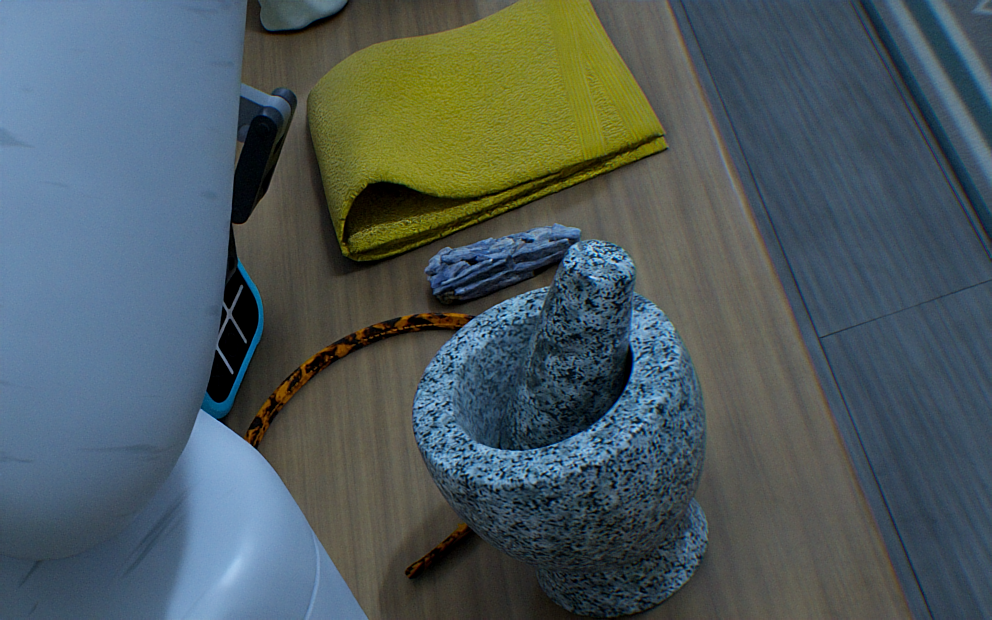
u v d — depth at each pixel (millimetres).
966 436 1705
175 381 419
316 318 885
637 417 616
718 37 2291
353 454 807
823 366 1840
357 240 889
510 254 829
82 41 386
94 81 388
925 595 1606
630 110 879
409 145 902
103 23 387
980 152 1947
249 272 935
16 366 390
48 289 390
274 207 966
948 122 2000
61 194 388
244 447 503
